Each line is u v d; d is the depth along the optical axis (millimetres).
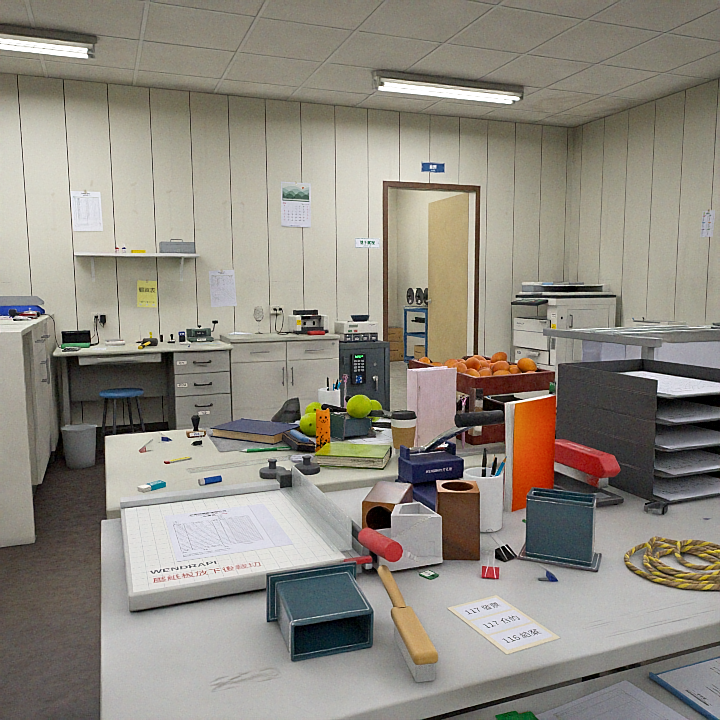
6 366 2946
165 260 5287
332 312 5836
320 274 5760
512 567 1015
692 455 1436
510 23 3908
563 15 3800
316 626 826
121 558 1060
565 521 1016
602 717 1509
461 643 801
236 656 777
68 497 3729
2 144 4802
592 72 4824
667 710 1533
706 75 4924
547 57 4489
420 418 1686
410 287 10139
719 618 858
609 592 931
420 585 956
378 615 870
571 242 6638
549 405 1311
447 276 6870
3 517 3006
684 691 1601
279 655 778
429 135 5989
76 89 4934
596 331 2048
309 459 1504
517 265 6467
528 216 6452
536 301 5869
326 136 5650
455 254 6682
